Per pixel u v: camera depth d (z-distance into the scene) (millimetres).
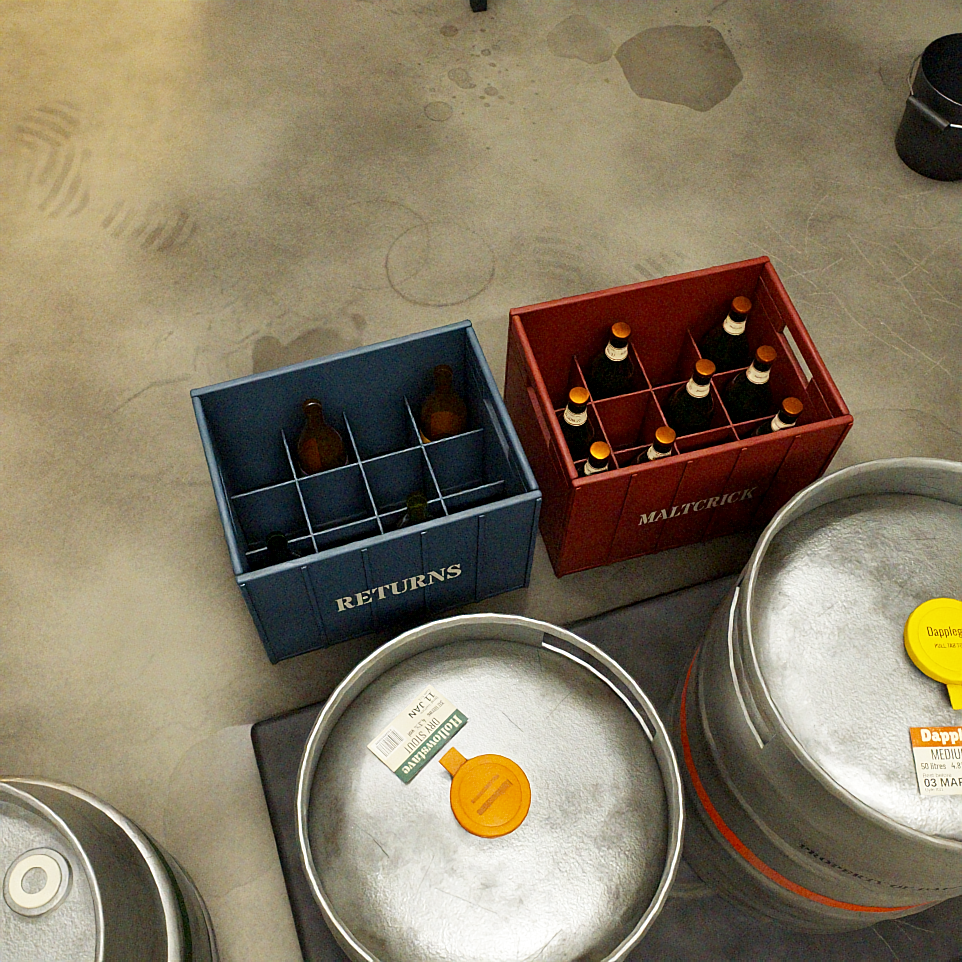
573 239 1987
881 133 2141
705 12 2309
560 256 1967
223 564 1651
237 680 1561
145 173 2045
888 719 1005
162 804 1473
